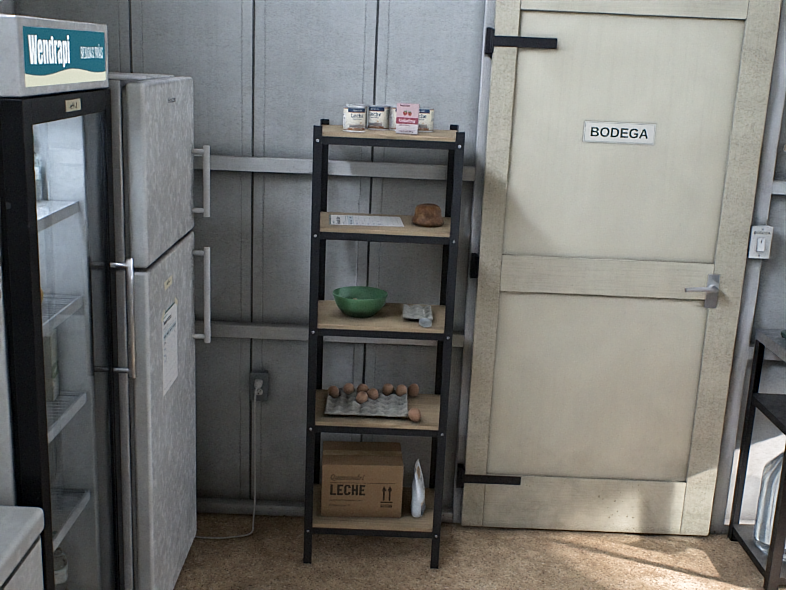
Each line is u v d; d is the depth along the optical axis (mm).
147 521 2863
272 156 3569
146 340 2725
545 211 3538
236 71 3493
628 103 3440
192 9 3440
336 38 3464
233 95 3515
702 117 3452
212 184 3596
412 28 3454
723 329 3633
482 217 3530
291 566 3504
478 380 3686
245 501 3893
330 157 3569
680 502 3811
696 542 3814
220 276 3683
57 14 3446
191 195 3230
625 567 3600
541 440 3761
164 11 3442
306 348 3753
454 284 3267
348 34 3460
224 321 3723
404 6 3436
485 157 3492
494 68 3398
